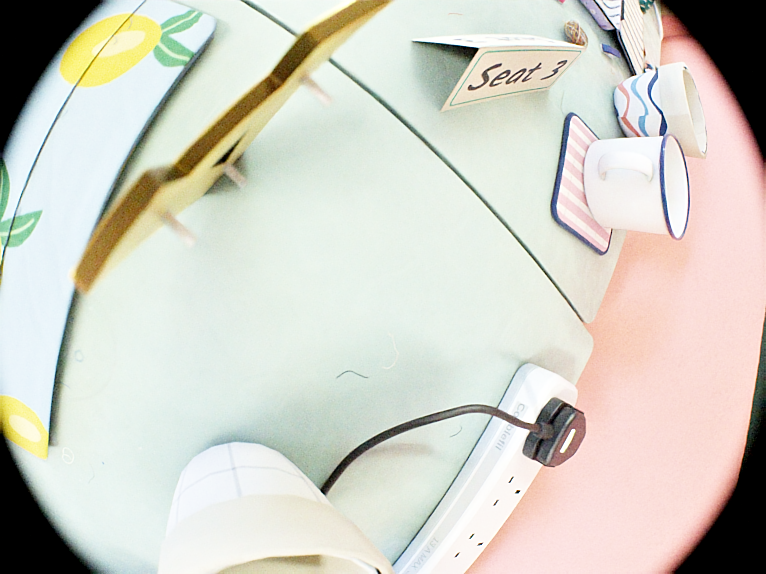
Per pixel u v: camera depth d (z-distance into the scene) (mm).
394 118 182
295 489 131
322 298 183
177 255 147
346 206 180
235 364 168
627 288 355
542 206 246
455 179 207
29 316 104
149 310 144
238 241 159
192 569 75
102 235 52
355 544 104
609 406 307
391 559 248
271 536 92
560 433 213
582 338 303
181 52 117
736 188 258
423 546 238
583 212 265
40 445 109
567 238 266
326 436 198
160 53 112
